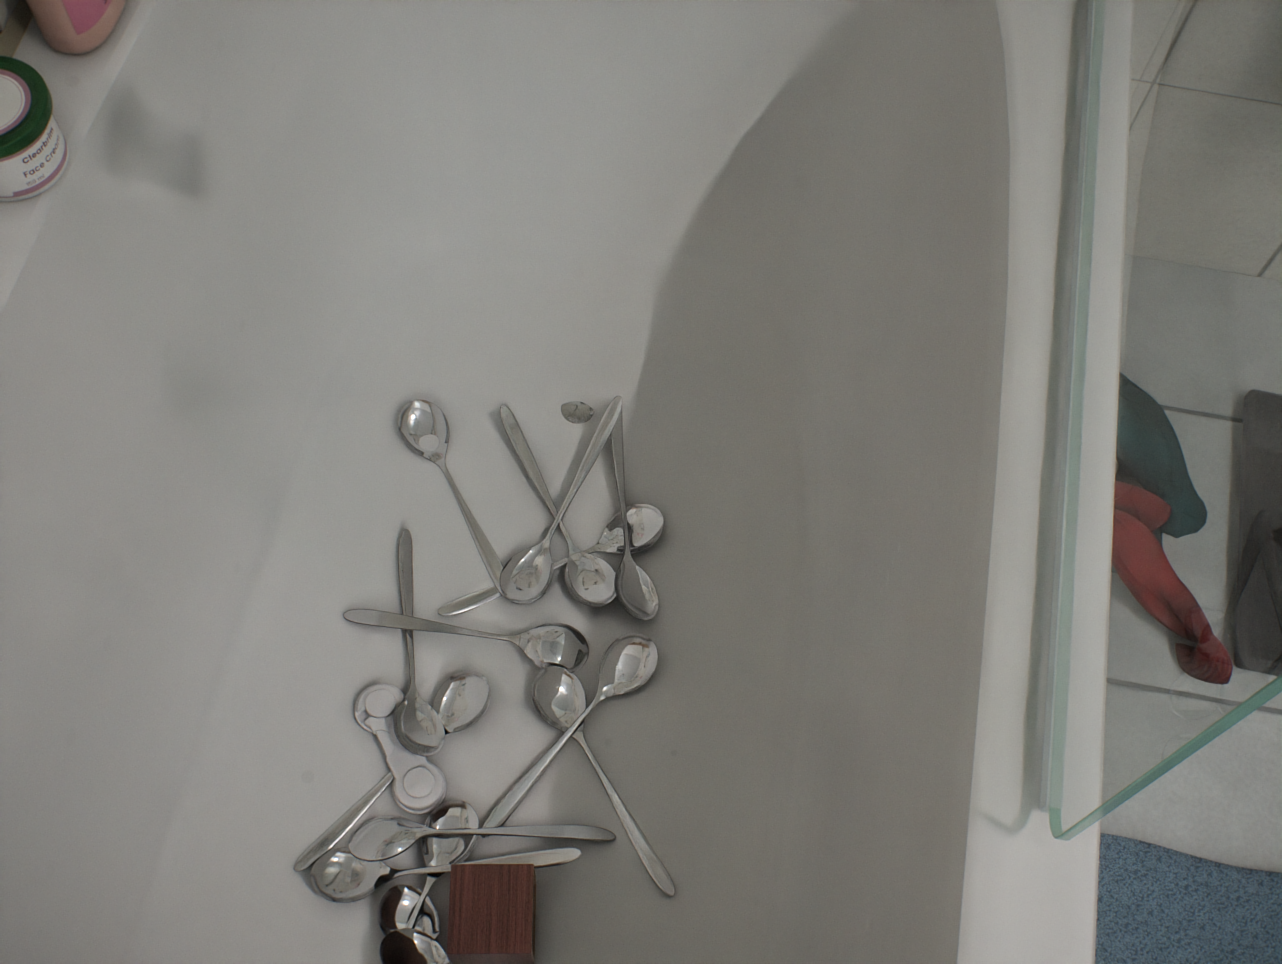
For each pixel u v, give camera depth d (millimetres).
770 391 1291
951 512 882
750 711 1165
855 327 1235
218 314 1093
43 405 871
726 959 1078
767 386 1293
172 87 958
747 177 1285
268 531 1199
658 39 1209
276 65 1089
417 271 1318
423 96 1251
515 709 1161
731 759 1148
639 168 1298
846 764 1029
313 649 1172
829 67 1183
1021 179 887
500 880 1041
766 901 1089
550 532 1217
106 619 996
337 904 1088
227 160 1058
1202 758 1301
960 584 822
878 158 1180
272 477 1206
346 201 1243
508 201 1323
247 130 1076
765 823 1120
